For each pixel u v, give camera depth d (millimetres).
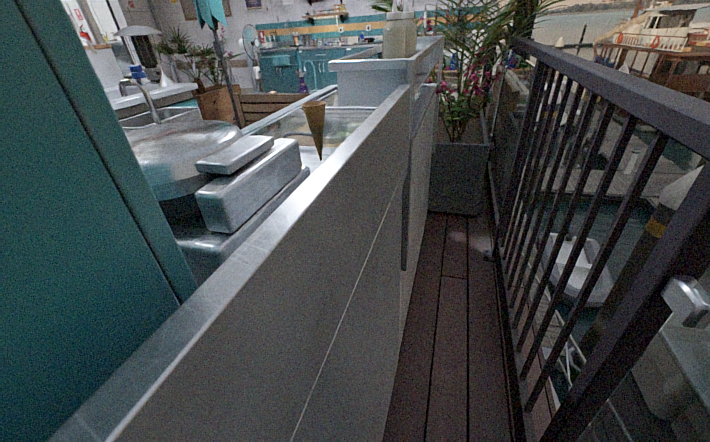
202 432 138
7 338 138
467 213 2086
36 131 140
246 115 3204
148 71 3477
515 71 2155
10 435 143
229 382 153
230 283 155
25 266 142
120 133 176
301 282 221
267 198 380
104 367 181
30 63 136
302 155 766
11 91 131
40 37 139
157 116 621
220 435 151
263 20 5624
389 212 541
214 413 144
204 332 132
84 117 158
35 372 150
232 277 159
